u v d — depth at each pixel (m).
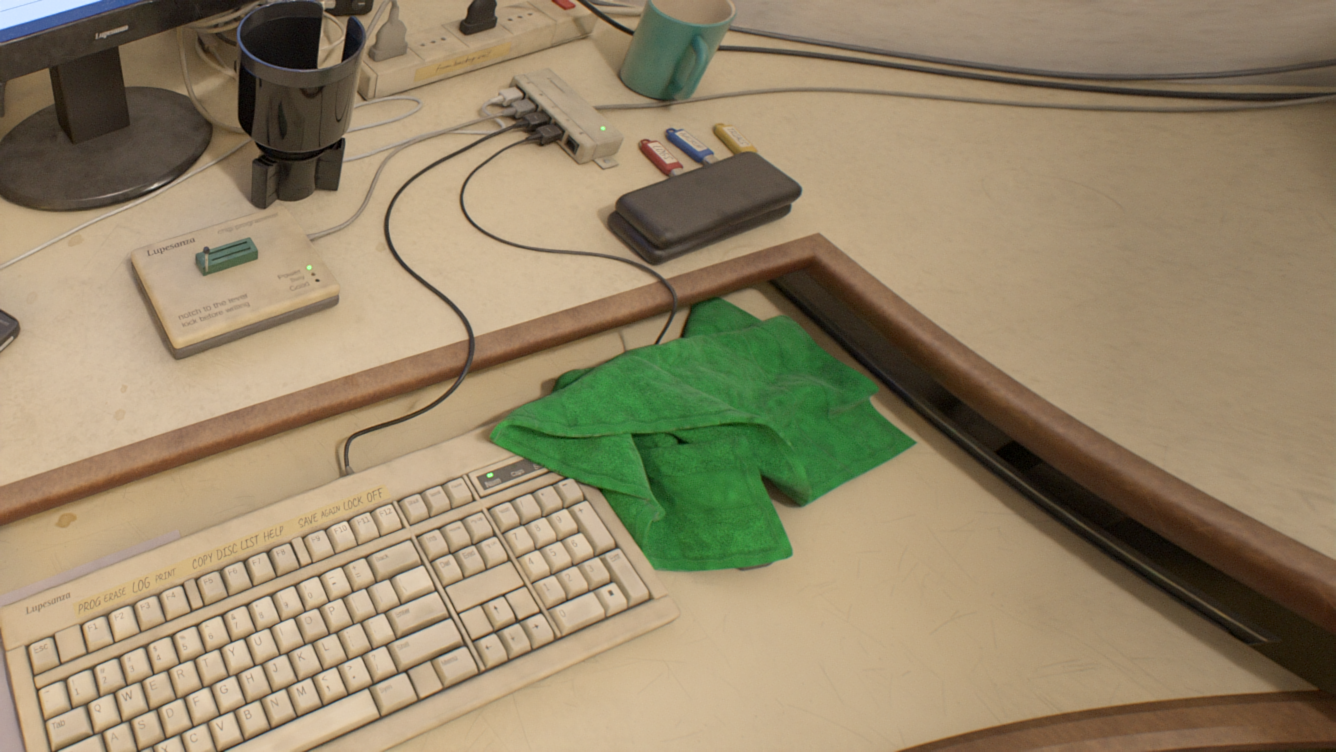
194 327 0.674
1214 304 0.724
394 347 0.696
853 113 0.891
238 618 0.606
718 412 0.663
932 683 0.616
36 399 0.666
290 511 0.657
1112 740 0.605
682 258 0.759
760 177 0.770
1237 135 0.851
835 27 0.991
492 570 0.636
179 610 0.610
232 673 0.591
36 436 0.644
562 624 0.613
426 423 0.750
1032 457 1.115
